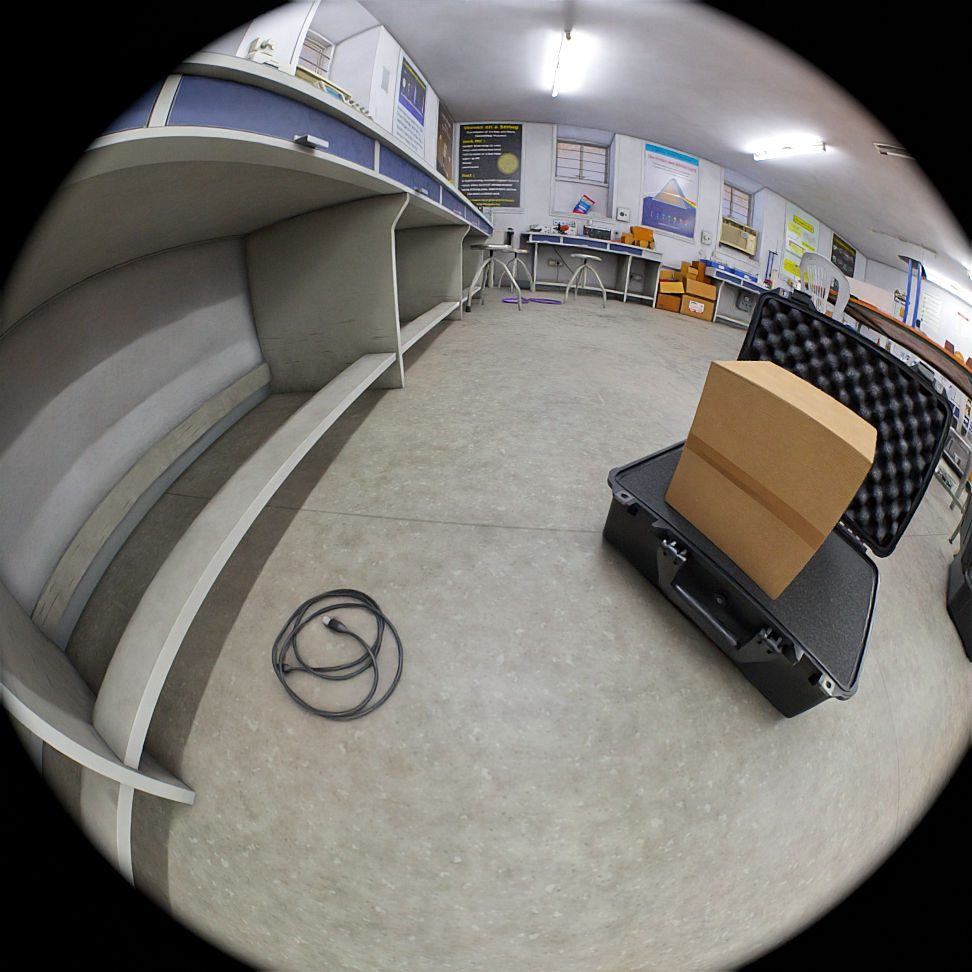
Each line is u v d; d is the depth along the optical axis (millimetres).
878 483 312
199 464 685
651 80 863
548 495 618
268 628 379
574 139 2489
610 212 3042
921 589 341
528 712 326
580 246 2971
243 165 194
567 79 1155
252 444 754
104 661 235
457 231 1503
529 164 2656
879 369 268
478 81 1283
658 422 878
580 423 842
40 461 180
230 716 268
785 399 235
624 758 275
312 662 353
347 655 368
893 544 278
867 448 179
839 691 180
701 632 394
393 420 834
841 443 189
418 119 1443
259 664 335
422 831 211
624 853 182
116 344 347
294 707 301
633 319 2344
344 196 553
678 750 272
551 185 2826
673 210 2783
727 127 1149
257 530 521
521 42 647
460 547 518
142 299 379
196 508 554
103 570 369
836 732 214
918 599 324
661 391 1076
